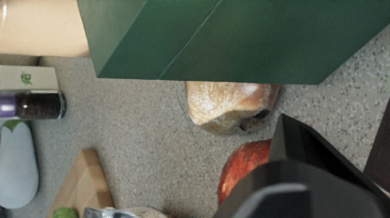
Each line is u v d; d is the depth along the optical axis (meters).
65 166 0.869
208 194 0.563
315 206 0.068
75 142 0.836
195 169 0.581
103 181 0.746
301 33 0.361
